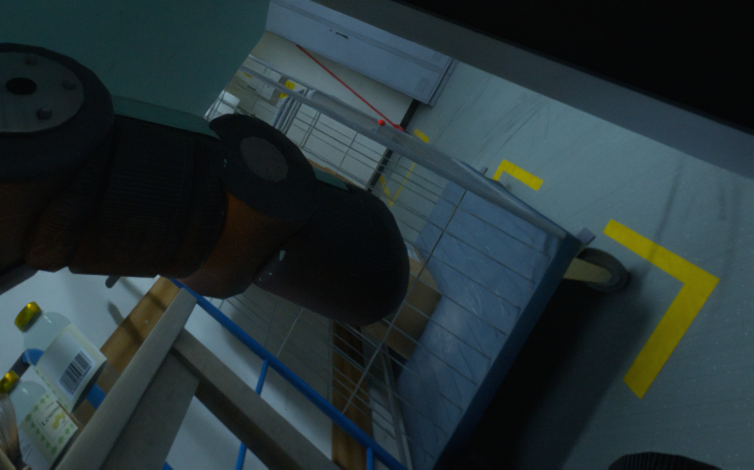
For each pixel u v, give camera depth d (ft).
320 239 0.176
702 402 1.918
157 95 0.958
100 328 3.147
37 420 1.524
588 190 3.271
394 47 9.097
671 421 1.997
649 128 0.944
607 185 3.110
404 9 1.121
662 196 2.631
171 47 0.898
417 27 1.142
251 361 3.498
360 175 10.474
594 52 0.887
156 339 1.319
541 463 2.523
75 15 0.545
